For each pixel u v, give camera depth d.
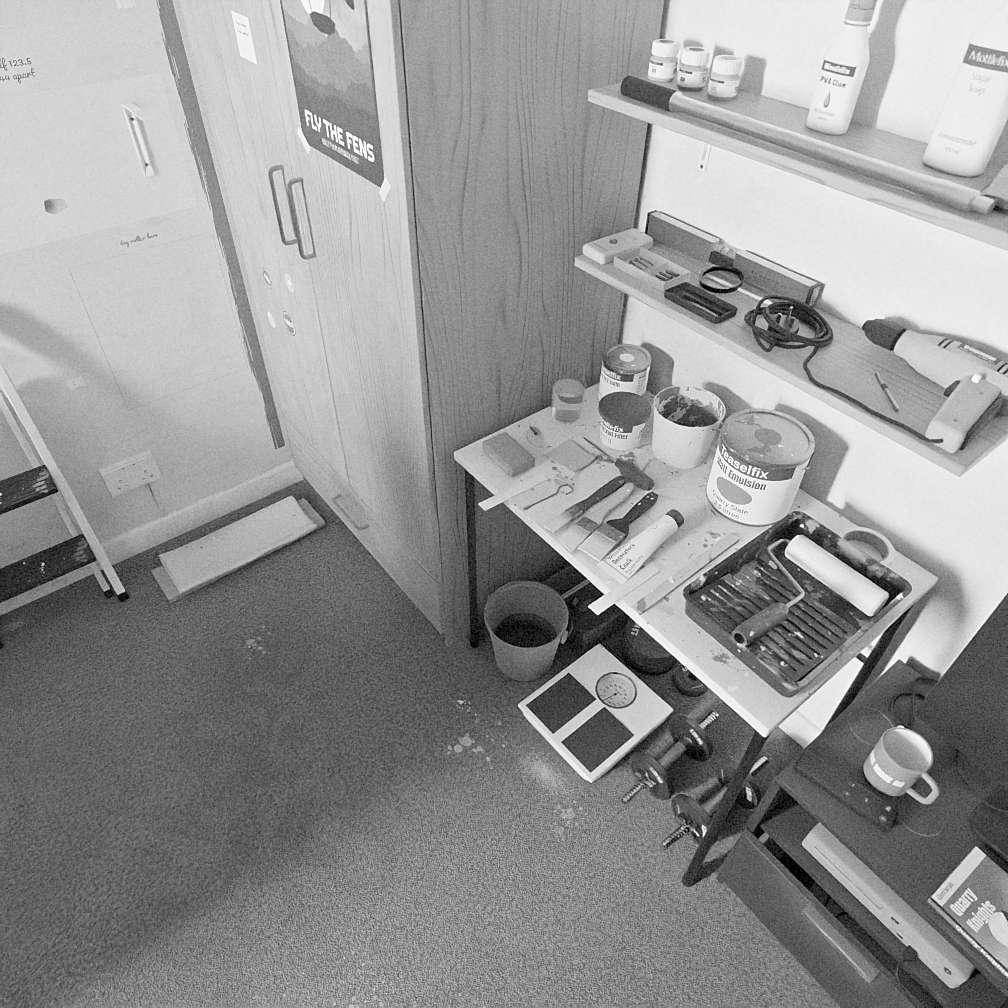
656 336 1.681
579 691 1.920
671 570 1.345
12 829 1.701
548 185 1.360
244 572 2.268
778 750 1.862
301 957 1.520
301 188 1.496
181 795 1.763
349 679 1.998
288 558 2.311
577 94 1.286
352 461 1.989
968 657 1.153
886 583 1.286
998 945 1.092
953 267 1.116
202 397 2.172
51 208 1.673
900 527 1.383
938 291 1.148
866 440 1.362
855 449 1.389
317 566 2.289
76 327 1.845
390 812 1.739
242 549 2.298
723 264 1.409
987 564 1.276
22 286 1.720
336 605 2.180
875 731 1.356
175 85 1.687
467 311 1.410
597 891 1.618
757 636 1.146
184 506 2.346
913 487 1.326
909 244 1.153
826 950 1.367
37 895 1.600
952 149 0.966
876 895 1.278
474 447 1.592
